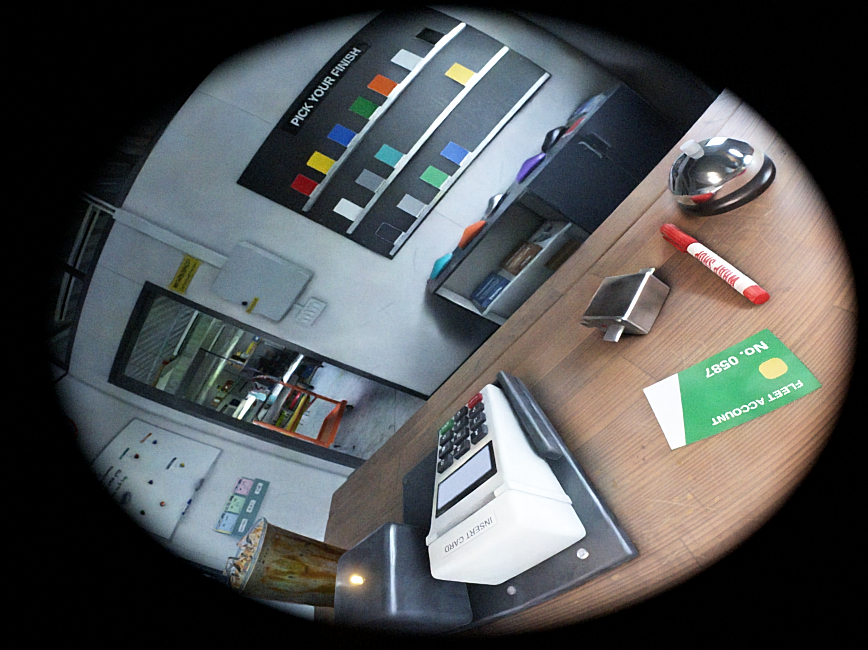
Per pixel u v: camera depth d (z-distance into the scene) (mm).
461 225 2012
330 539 455
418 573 201
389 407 3416
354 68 1547
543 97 1732
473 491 208
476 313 1917
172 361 5826
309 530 2186
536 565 185
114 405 2180
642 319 245
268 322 2139
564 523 173
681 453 175
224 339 11960
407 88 1628
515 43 1576
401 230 1969
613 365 258
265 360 12545
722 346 194
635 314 242
